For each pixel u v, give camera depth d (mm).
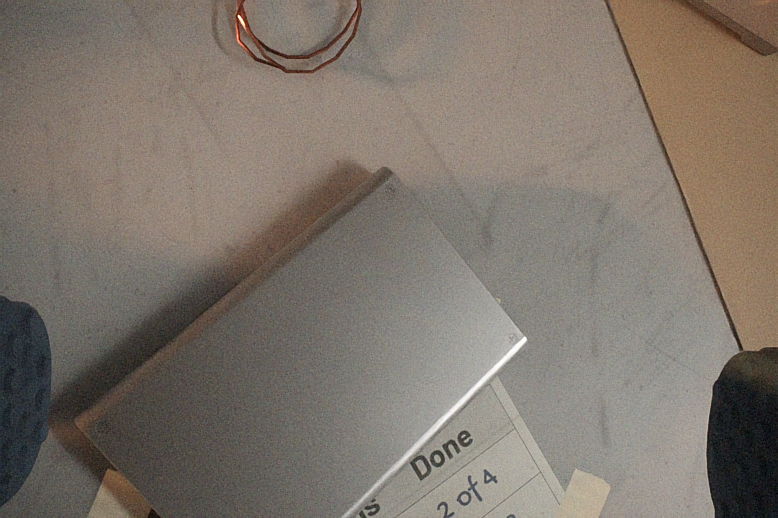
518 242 228
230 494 186
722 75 256
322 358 196
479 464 216
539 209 231
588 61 242
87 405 187
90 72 195
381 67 220
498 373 212
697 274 246
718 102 254
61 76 193
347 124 215
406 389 202
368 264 202
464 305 209
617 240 238
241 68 207
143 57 200
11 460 93
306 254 197
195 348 187
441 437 213
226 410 187
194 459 184
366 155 216
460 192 224
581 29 242
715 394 104
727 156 253
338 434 195
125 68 198
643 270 240
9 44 190
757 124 259
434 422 203
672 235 245
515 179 230
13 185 187
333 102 214
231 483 186
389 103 220
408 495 208
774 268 255
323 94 214
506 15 234
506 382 222
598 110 241
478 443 216
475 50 230
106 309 191
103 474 187
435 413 204
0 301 93
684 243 246
